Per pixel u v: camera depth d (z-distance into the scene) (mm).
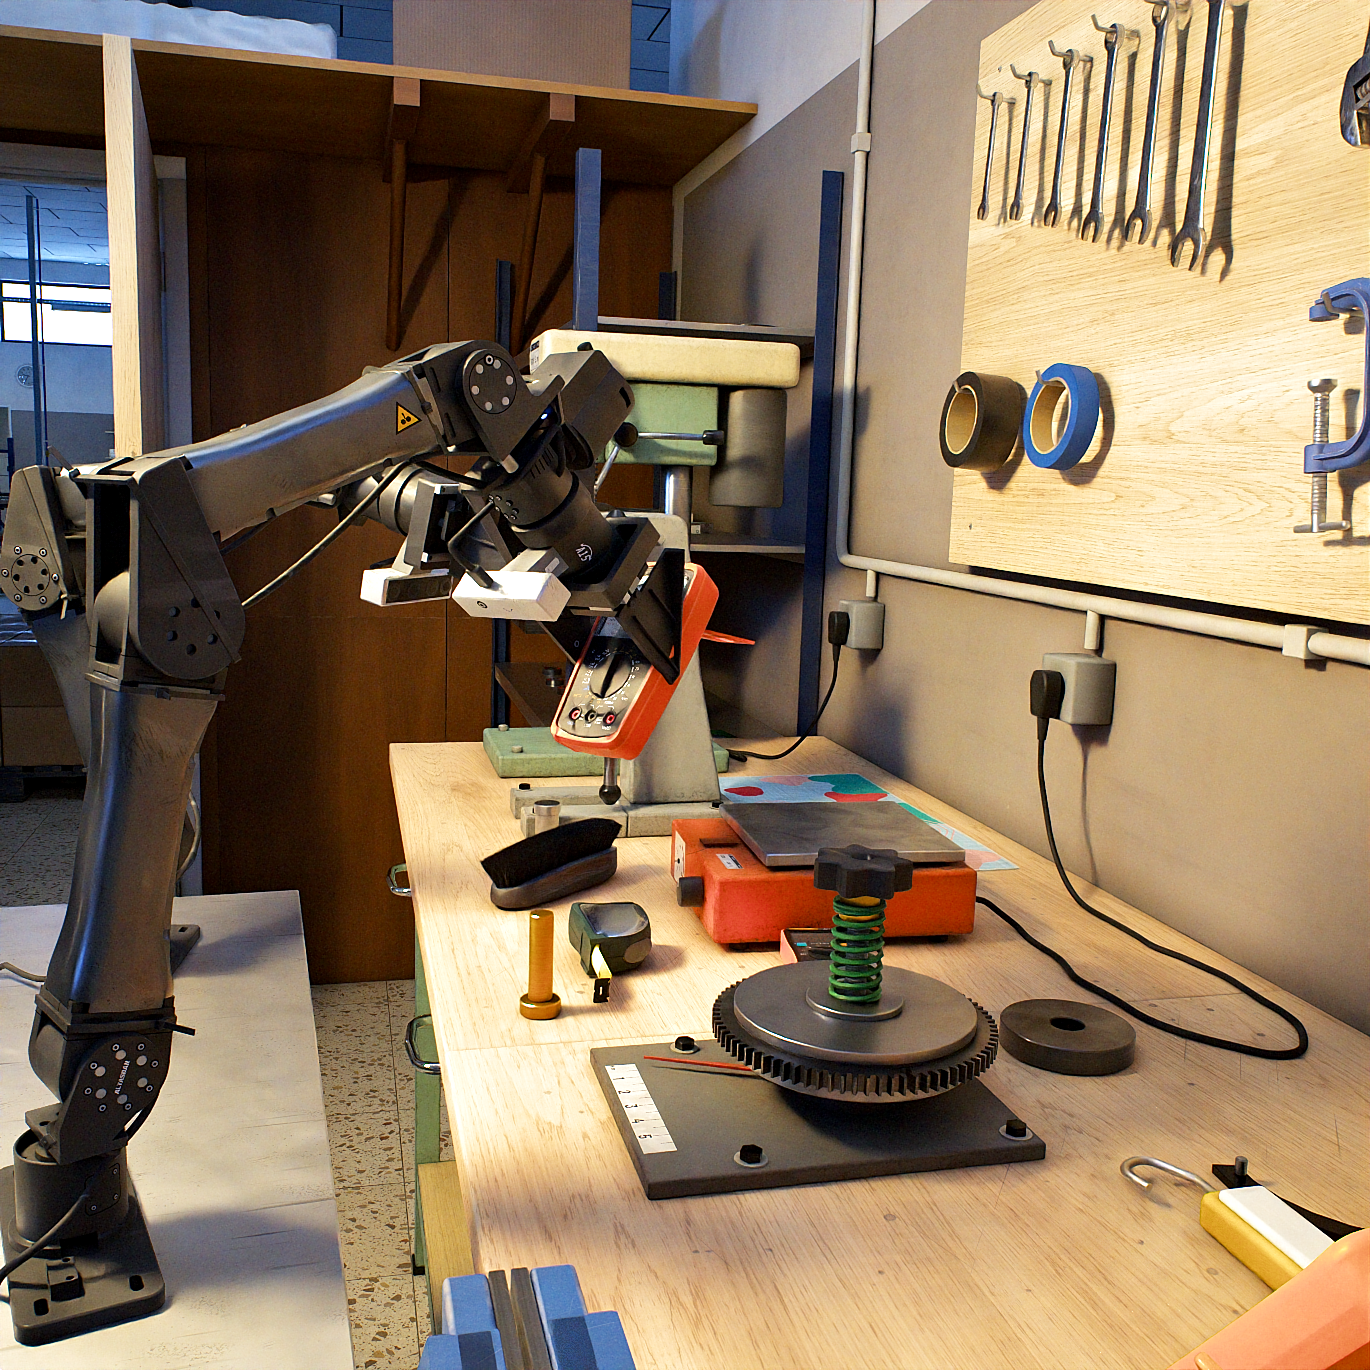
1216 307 1239
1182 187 1287
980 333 1695
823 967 1008
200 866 3362
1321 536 1108
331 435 814
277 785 3392
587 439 938
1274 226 1161
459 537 921
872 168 2130
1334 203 1091
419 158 3190
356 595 3367
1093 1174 865
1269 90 1166
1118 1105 963
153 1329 721
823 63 2342
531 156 2924
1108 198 1411
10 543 1148
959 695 1841
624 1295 720
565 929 1301
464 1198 858
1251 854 1252
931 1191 837
